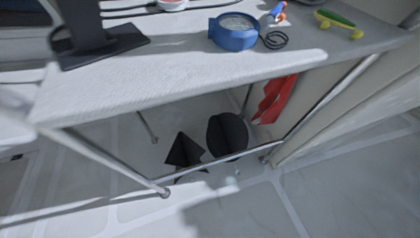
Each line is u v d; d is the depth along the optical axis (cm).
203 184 86.6
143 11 32.2
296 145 66.6
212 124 87.0
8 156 94.8
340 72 42.7
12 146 98.1
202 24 29.7
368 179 90.0
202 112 113.8
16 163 92.4
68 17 20.1
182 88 20.6
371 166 94.1
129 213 78.7
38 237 74.6
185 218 77.7
